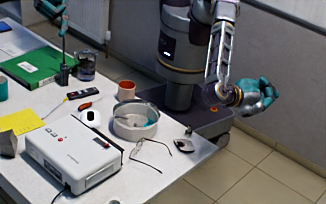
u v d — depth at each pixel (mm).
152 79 3643
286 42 2686
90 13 3746
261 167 2870
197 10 2277
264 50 2817
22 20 4148
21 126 1759
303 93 2733
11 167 1561
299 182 2785
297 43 2637
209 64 1624
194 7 2303
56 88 2022
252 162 2903
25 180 1517
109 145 1577
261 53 2841
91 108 1923
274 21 2690
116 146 1592
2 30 2421
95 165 1485
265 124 3027
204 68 2539
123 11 3593
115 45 3820
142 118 1900
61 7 2057
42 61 2142
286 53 2714
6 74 2068
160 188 1565
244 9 2807
